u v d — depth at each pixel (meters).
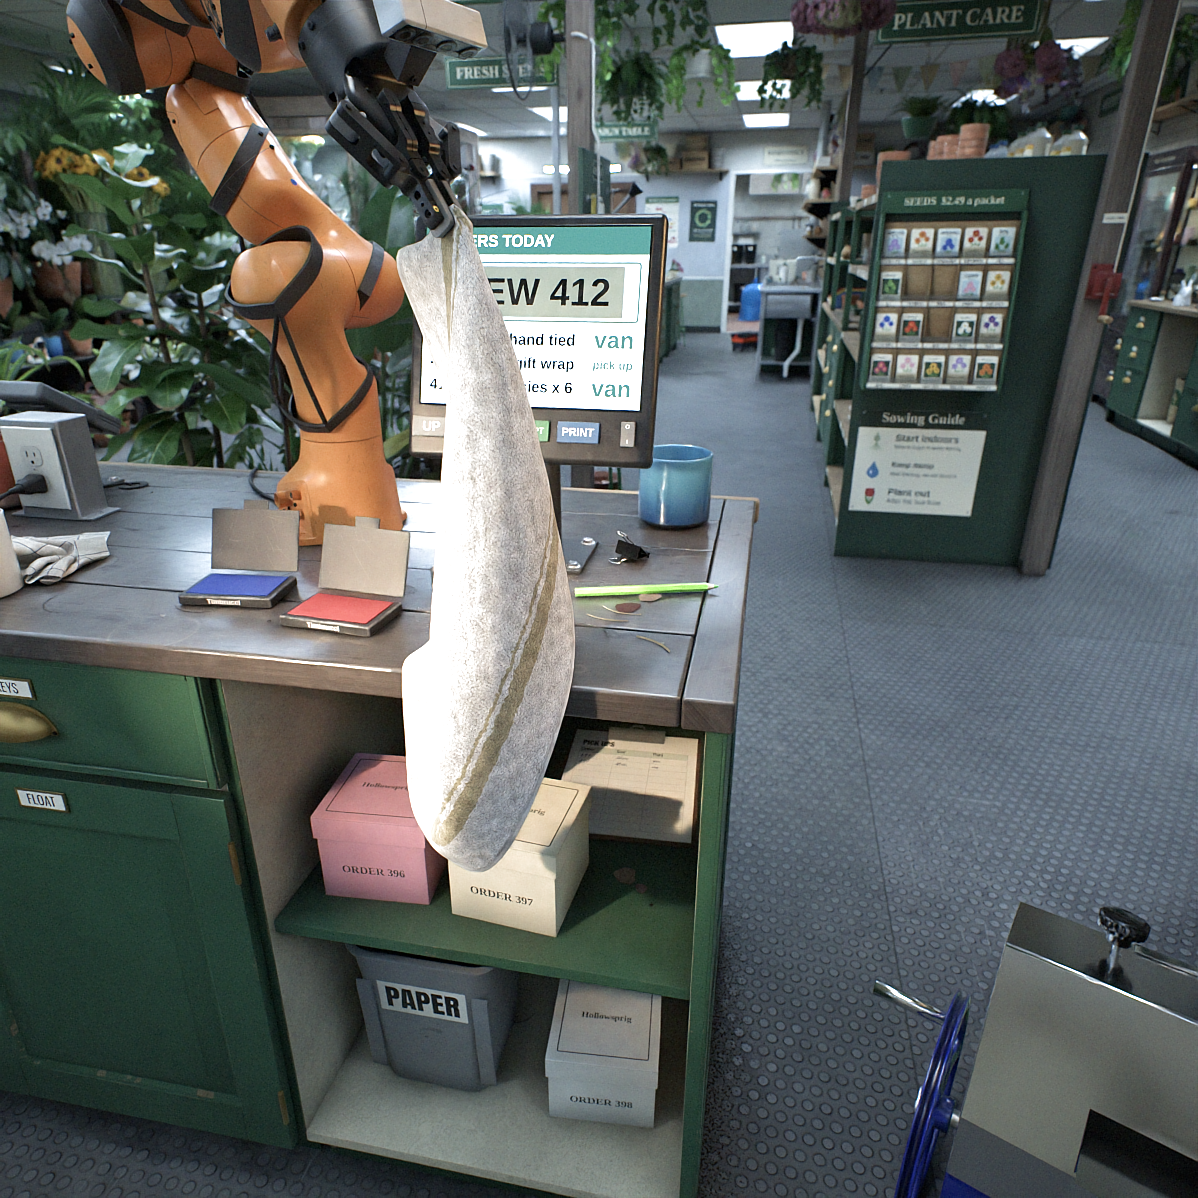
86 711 0.979
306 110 8.048
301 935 1.098
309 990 1.210
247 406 3.200
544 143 12.705
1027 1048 1.126
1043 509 3.483
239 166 1.044
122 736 0.983
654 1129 1.238
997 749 2.368
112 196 2.688
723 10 5.867
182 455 3.150
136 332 2.871
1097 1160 1.082
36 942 1.165
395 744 1.437
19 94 6.469
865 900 1.827
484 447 0.683
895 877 1.893
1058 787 2.205
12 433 1.245
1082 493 4.751
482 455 0.684
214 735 0.963
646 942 1.062
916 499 3.656
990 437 3.504
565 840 1.049
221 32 0.723
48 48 7.142
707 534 1.223
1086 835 2.029
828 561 3.761
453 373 0.679
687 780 1.372
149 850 1.056
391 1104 1.275
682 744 1.470
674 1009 1.428
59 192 6.412
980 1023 1.544
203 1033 1.172
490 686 0.734
